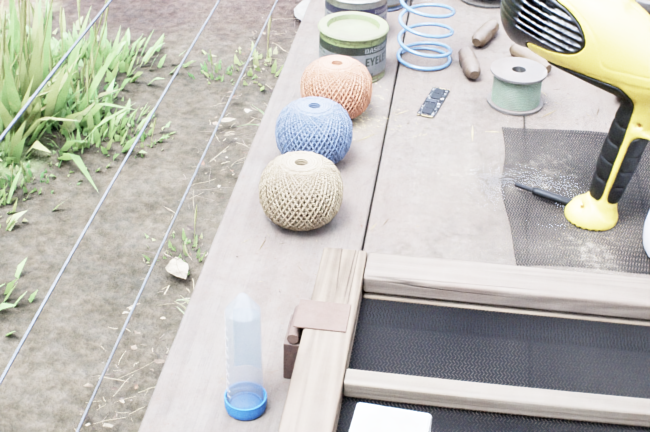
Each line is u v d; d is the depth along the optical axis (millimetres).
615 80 1002
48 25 3054
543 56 1039
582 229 1108
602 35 986
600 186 1084
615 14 983
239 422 869
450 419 876
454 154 1232
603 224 1100
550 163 1218
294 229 1082
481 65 1428
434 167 1207
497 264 962
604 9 984
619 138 1047
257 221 1111
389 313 938
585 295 926
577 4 989
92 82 2927
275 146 1239
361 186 1171
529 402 819
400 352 945
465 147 1245
